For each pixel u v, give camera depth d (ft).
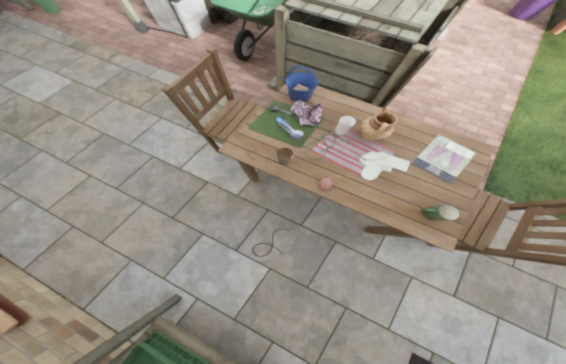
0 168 5.650
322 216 5.178
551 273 4.695
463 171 3.140
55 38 7.815
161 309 3.764
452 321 4.316
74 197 5.332
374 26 3.778
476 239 3.607
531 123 6.353
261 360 4.051
